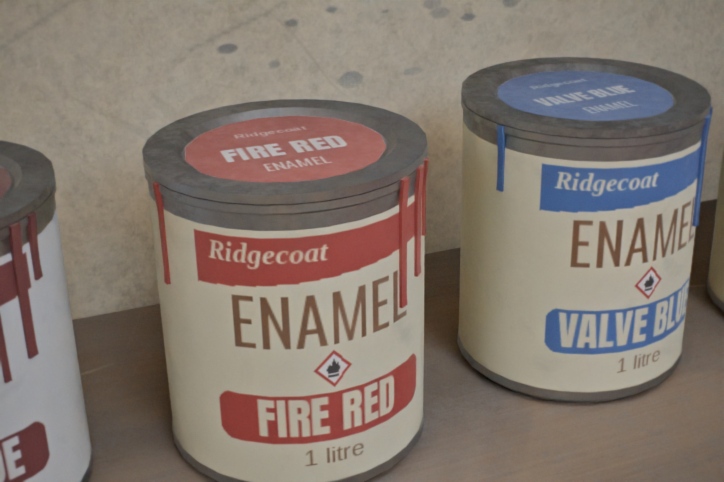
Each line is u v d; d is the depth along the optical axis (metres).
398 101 0.637
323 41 0.606
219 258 0.401
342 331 0.414
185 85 0.586
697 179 0.481
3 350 0.385
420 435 0.481
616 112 0.471
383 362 0.431
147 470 0.460
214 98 0.595
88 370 0.534
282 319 0.406
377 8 0.610
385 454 0.449
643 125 0.448
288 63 0.603
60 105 0.565
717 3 0.695
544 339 0.488
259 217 0.390
